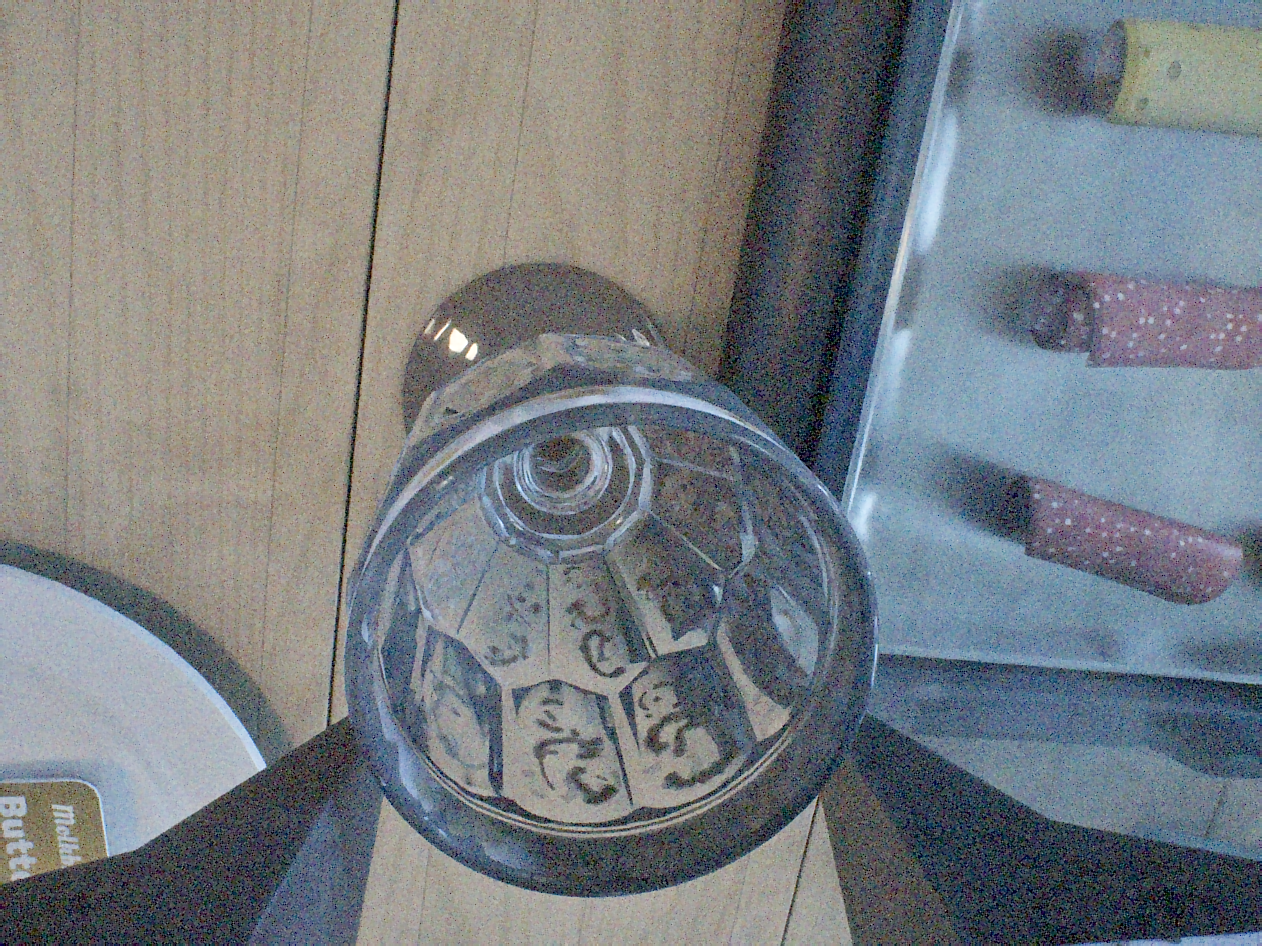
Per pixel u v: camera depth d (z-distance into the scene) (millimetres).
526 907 298
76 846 245
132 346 233
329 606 260
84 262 226
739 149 245
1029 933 78
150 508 245
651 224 246
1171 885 83
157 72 218
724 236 250
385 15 223
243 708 264
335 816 103
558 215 242
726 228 250
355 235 235
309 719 268
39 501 240
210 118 222
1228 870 85
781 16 237
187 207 227
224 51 219
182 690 241
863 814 107
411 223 237
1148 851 89
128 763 255
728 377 235
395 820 281
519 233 242
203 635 256
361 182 232
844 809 115
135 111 219
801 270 220
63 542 243
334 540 255
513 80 231
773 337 224
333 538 255
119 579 249
